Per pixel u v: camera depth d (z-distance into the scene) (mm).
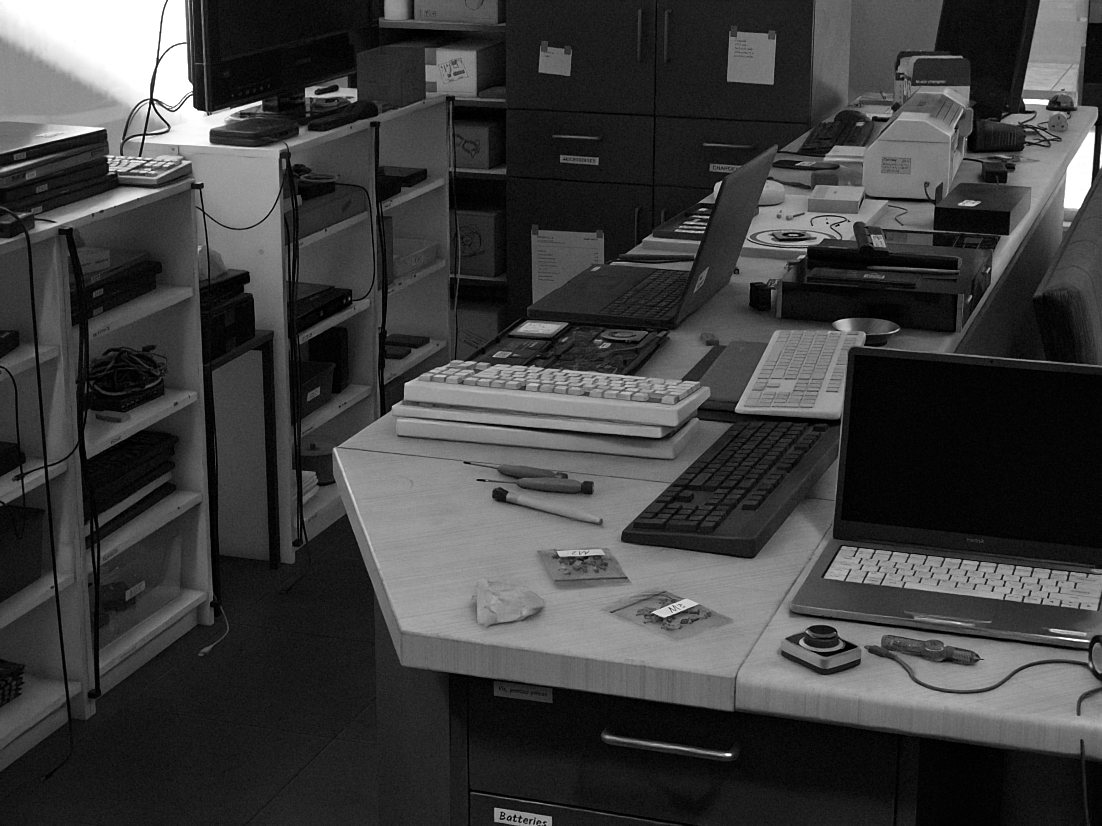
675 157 5571
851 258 3431
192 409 4314
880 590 2132
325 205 4815
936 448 2251
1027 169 4696
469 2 5709
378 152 5000
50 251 3732
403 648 2061
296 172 4965
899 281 3271
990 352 4366
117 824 3578
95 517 3899
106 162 4042
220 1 4595
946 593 2124
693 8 5449
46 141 3879
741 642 2030
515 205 5753
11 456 3776
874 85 7168
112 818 3599
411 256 5367
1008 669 1969
